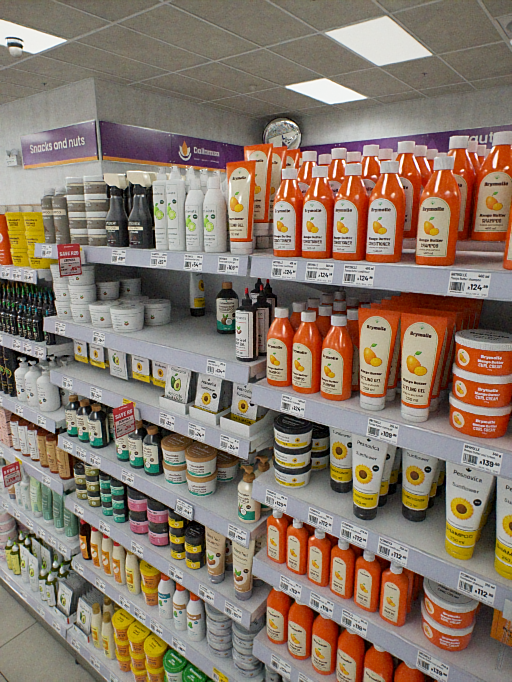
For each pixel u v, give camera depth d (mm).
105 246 1342
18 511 2077
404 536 929
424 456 941
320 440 1146
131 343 1307
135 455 1452
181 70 4909
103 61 4642
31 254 1591
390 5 3431
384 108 6485
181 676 1495
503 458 757
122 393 1417
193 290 1559
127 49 4307
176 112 6135
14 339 1752
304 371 989
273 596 1213
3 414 2007
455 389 822
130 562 1618
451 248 777
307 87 5594
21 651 1987
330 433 1073
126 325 1369
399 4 3415
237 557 1261
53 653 1977
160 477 1418
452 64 4790
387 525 962
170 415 1268
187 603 1487
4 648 2001
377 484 954
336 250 890
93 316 1436
